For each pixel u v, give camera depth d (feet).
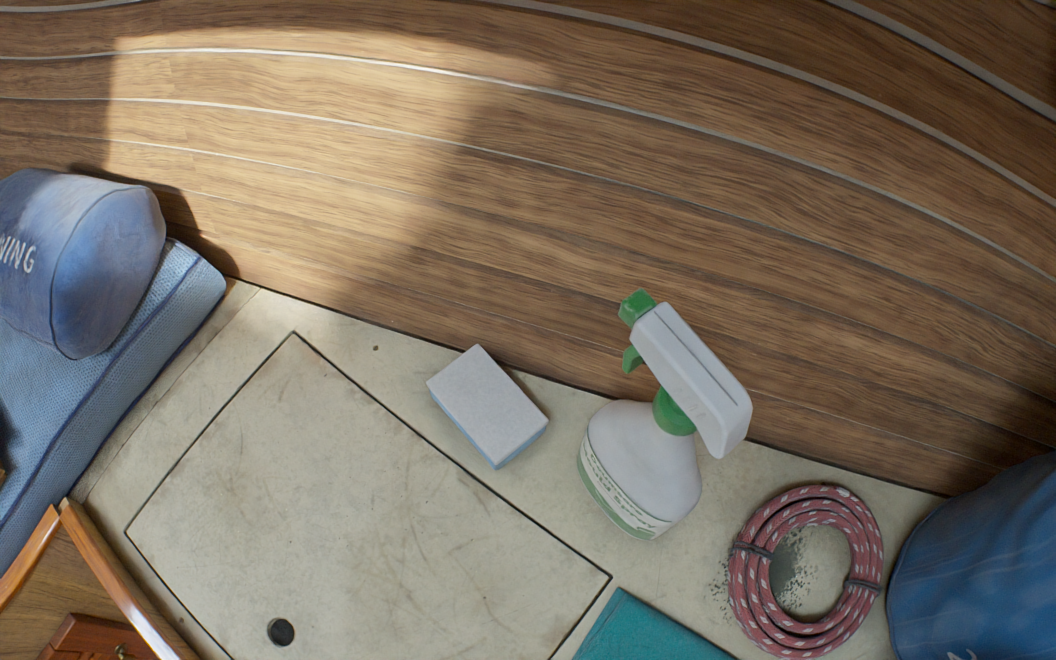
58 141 1.832
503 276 1.780
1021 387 1.441
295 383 1.978
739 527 1.802
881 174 1.146
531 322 1.895
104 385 1.693
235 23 1.281
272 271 2.097
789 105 1.110
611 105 1.275
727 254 1.460
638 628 1.638
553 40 1.159
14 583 1.435
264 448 1.878
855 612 1.581
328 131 1.515
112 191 1.527
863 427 1.806
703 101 1.170
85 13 1.280
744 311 1.587
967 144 0.992
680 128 1.258
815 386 1.717
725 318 1.628
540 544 1.779
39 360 1.643
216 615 1.632
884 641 1.614
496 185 1.511
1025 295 1.191
